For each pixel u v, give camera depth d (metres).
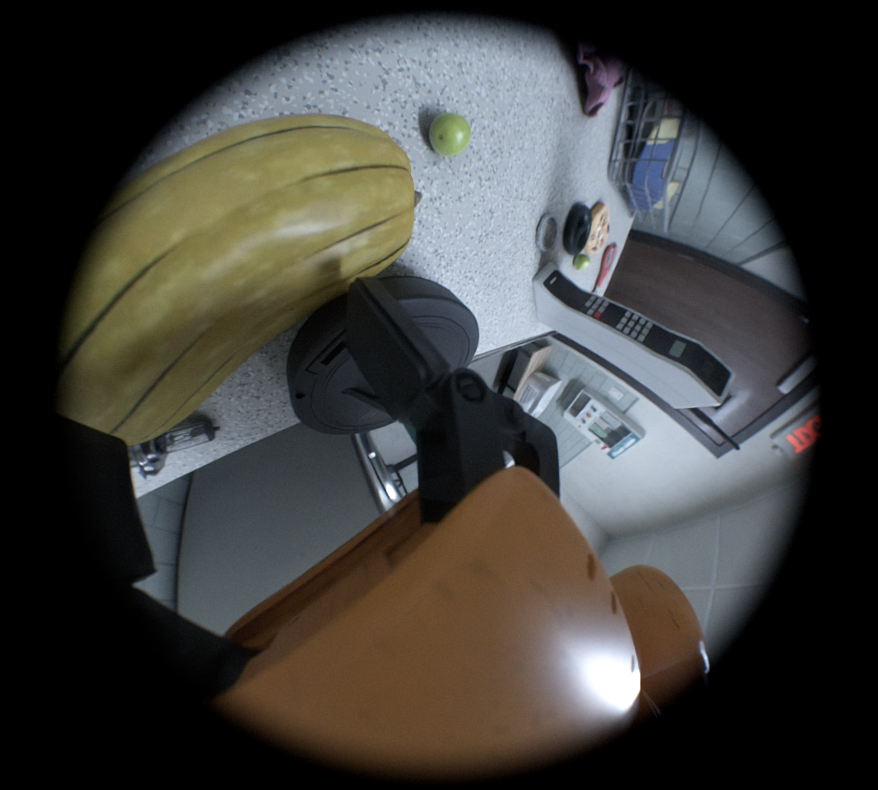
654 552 0.807
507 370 2.210
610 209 0.173
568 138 0.079
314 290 0.055
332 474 0.471
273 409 0.126
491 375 2.137
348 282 0.066
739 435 0.417
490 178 0.094
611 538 1.450
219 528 0.299
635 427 1.046
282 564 0.286
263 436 0.133
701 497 0.642
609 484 1.404
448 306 0.090
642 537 1.055
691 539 0.584
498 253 0.148
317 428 0.121
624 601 0.059
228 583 0.216
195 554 0.228
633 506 1.188
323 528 0.365
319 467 0.482
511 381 2.224
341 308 0.069
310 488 0.434
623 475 1.254
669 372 0.116
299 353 0.072
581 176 0.116
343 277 0.059
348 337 0.060
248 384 0.102
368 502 0.425
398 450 2.054
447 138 0.055
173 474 0.085
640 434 0.996
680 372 0.104
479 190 0.099
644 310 0.800
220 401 0.093
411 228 0.060
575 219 0.146
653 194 0.131
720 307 0.403
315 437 0.555
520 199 0.116
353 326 0.053
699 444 0.659
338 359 0.081
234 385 0.095
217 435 0.103
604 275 0.287
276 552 0.302
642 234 0.597
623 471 1.249
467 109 0.052
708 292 0.434
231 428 0.109
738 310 0.324
